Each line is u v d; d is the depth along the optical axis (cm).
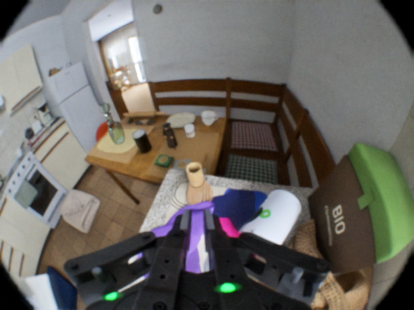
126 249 5.2
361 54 15.1
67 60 108.3
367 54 12.4
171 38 91.8
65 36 79.7
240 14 66.7
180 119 87.7
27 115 68.8
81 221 89.3
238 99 117.5
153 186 138.0
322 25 29.5
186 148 67.1
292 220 18.1
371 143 18.7
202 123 83.1
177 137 74.2
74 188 131.7
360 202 9.6
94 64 123.0
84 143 139.3
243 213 26.3
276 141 106.1
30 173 61.6
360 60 16.7
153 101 140.9
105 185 140.3
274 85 98.2
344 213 12.6
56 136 98.1
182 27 83.2
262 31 72.2
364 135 21.8
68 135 115.8
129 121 95.2
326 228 16.0
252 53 87.9
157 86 126.7
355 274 7.0
